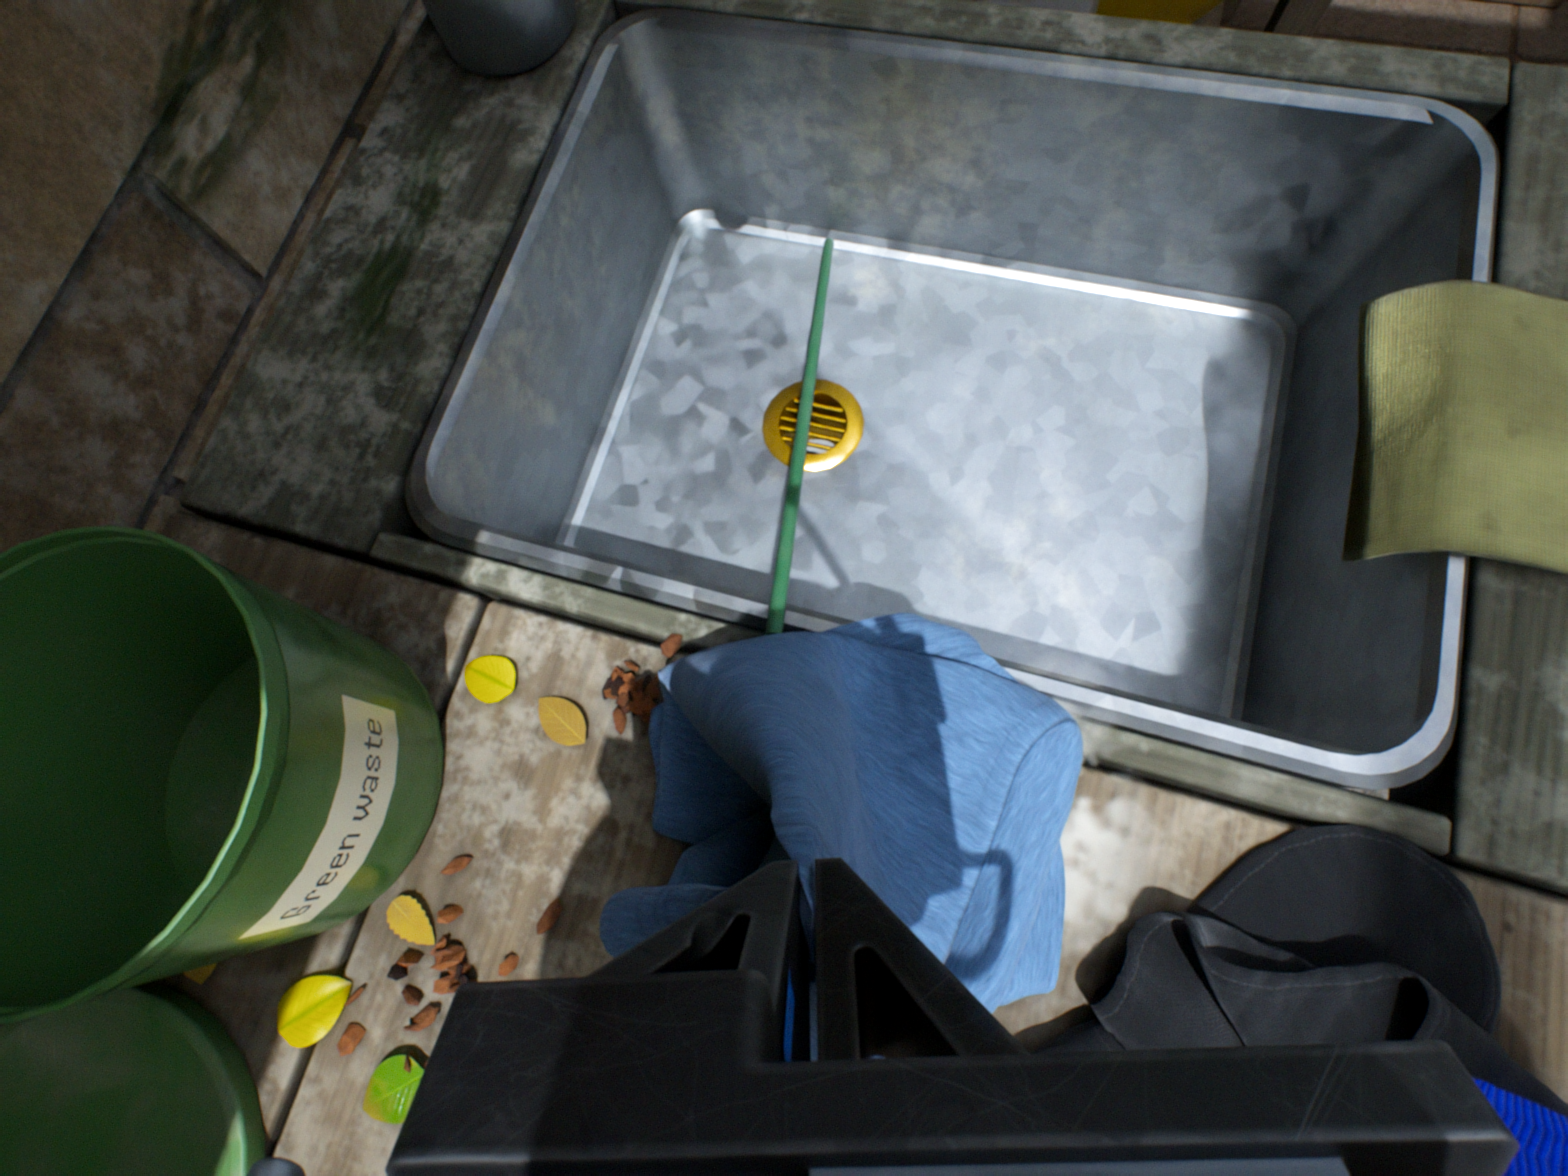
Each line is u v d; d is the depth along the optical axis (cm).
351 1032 26.8
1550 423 27.9
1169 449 41.8
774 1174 6.4
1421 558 28.2
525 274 35.9
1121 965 25.2
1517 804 25.2
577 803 28.4
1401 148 33.7
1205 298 43.6
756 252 48.1
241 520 33.5
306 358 35.2
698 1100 6.6
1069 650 39.4
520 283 35.7
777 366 45.7
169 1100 26.4
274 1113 26.7
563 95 38.0
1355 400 35.0
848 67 37.7
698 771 27.0
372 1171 25.8
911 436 43.6
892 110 39.1
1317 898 24.7
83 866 25.9
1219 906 25.0
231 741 30.2
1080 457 42.2
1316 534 35.1
